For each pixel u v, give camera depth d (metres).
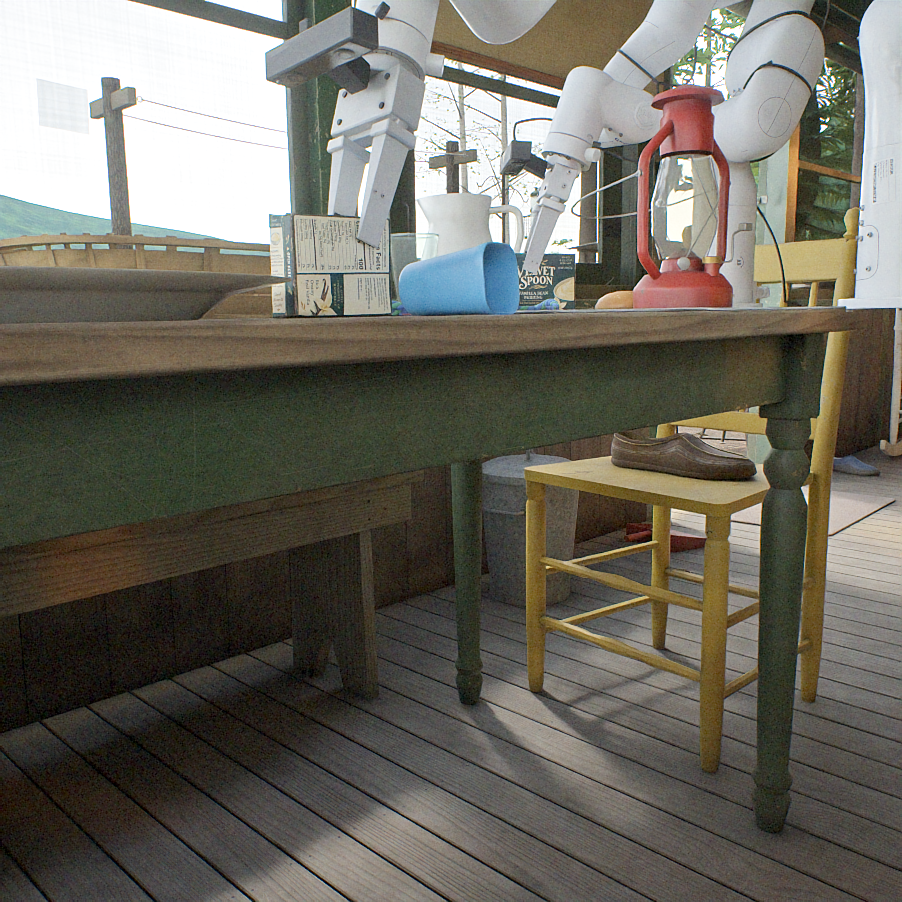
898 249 0.835
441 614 2.156
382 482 1.631
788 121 1.224
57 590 1.229
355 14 0.696
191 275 0.521
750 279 1.331
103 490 0.492
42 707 1.619
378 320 0.548
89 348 0.418
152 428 0.510
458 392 0.691
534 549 1.656
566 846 1.214
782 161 3.604
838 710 1.611
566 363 0.787
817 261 1.593
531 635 1.686
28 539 0.466
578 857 1.189
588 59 2.537
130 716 1.630
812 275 1.599
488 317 0.621
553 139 1.264
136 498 0.507
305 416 0.587
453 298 0.768
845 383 4.275
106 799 1.351
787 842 1.216
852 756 1.446
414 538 2.266
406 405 0.652
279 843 1.231
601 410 0.834
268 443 0.568
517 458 2.230
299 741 1.524
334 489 1.551
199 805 1.330
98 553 1.266
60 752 1.500
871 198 0.854
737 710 1.617
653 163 2.887
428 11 0.789
